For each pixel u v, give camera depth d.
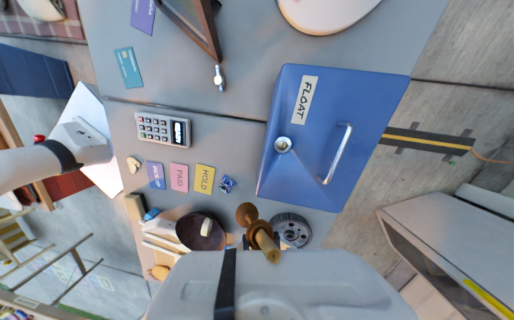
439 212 0.863
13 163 0.334
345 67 0.243
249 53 0.258
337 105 0.185
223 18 0.246
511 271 0.578
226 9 0.240
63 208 1.800
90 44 0.298
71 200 1.710
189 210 0.431
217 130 0.322
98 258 2.133
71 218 1.854
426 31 0.212
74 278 2.554
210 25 0.181
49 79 1.000
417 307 1.216
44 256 2.420
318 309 0.075
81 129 0.493
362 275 0.100
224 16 0.244
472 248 0.681
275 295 0.082
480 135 0.828
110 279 2.329
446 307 1.054
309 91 0.184
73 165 0.440
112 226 1.769
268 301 0.079
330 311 0.072
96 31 0.287
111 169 0.574
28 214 1.996
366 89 0.174
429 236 0.798
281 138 0.211
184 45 0.270
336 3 0.200
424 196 0.982
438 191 0.960
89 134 0.501
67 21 0.961
